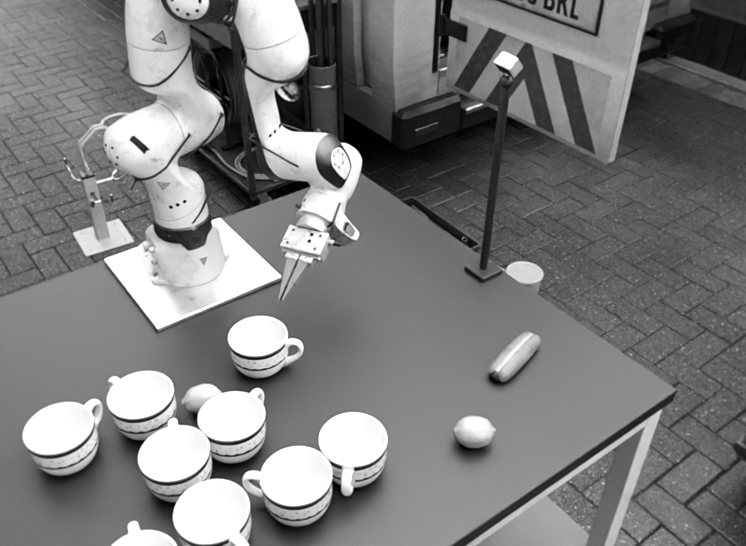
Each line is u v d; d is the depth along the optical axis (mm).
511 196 3401
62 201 3384
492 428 1269
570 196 3401
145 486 1226
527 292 1617
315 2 2773
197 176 1538
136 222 3250
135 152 1376
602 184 3484
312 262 1475
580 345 1485
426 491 1215
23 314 1568
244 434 1302
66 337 1511
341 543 1142
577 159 3665
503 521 1240
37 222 3252
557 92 2523
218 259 1651
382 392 1387
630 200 3367
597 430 1315
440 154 3721
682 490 2146
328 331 1521
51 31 5111
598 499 2122
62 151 3754
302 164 1447
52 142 3833
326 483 1197
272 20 1248
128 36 1299
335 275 1668
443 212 3301
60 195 3425
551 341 1495
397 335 1510
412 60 2946
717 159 3659
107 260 1697
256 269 1667
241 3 1232
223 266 1672
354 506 1194
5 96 4283
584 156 3688
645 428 1425
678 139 3823
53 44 4915
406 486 1223
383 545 1139
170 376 1423
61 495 1213
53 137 3876
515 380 1410
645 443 1470
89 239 3136
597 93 2392
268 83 1337
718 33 4284
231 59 3312
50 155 3722
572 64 2429
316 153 1427
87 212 3311
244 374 1405
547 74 2529
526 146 3774
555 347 1481
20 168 3623
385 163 3647
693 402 2410
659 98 4211
